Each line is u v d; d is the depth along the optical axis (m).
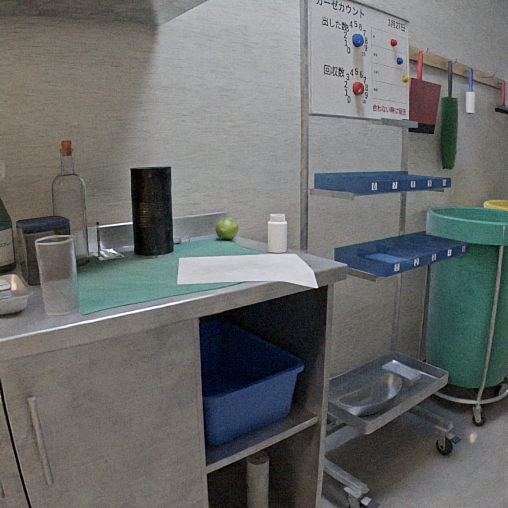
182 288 0.840
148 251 1.067
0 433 0.629
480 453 1.613
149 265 1.008
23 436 0.653
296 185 1.558
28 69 0.989
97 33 1.073
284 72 1.450
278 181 1.508
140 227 1.060
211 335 1.380
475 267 1.705
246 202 1.444
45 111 1.034
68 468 0.708
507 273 1.675
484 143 2.359
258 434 1.051
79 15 1.009
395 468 1.584
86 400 0.713
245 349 1.289
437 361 1.899
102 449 0.743
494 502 1.337
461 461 1.581
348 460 1.653
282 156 1.501
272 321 1.233
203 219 1.337
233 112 1.360
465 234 1.682
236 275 0.923
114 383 0.740
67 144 0.955
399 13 1.759
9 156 1.001
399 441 1.749
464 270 1.737
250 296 0.860
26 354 0.624
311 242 1.643
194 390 0.842
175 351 0.804
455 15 2.028
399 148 1.875
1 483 0.600
